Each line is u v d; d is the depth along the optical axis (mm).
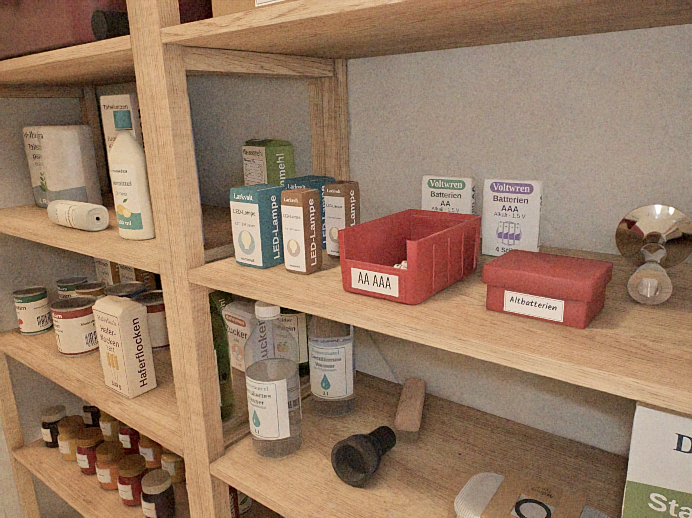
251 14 583
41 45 897
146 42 706
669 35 686
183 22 927
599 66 743
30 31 906
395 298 605
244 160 1075
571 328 525
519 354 480
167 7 689
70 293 1451
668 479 488
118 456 1303
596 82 750
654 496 499
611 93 741
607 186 771
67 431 1402
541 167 822
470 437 898
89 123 1524
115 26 817
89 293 1387
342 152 1011
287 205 711
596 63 744
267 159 1005
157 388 1095
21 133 1457
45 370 1191
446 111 896
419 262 585
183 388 847
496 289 566
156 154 749
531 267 554
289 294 650
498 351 492
